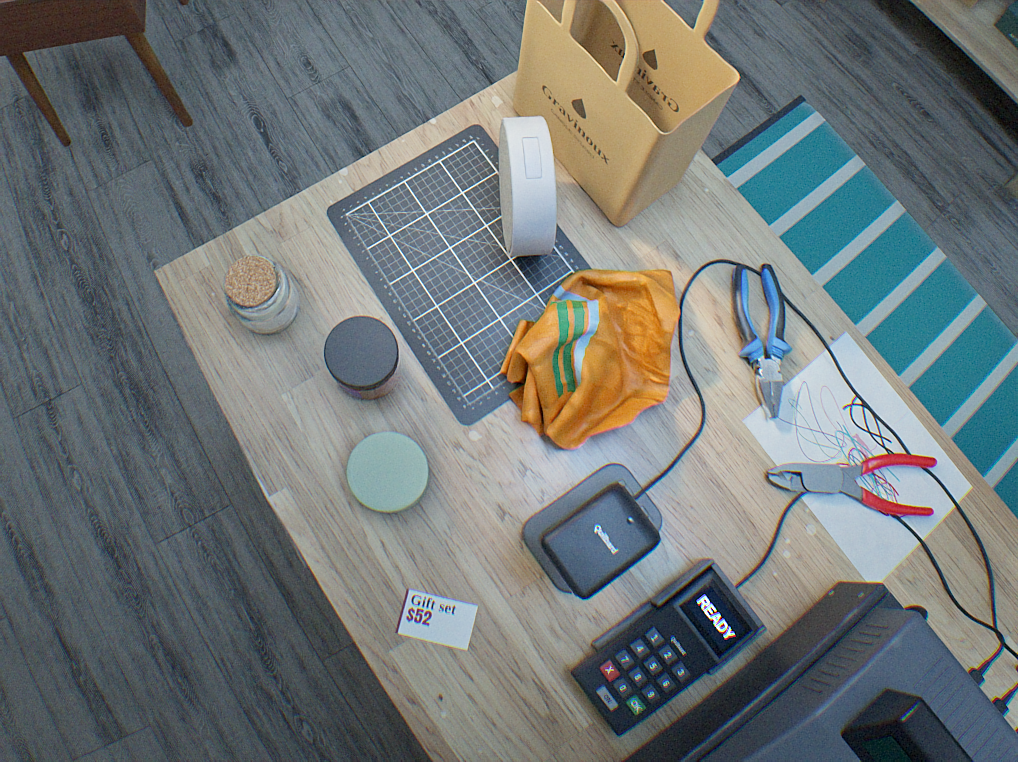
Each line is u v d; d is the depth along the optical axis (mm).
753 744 471
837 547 681
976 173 1897
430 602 670
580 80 815
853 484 709
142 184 1925
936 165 1918
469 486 742
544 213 783
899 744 406
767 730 479
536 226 787
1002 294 1692
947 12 1952
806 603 649
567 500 721
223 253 896
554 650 639
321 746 1182
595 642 632
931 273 1737
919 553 666
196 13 2244
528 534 701
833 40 2167
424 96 2079
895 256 1770
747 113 2033
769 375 781
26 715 1173
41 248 1814
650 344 793
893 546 674
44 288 1752
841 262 1770
